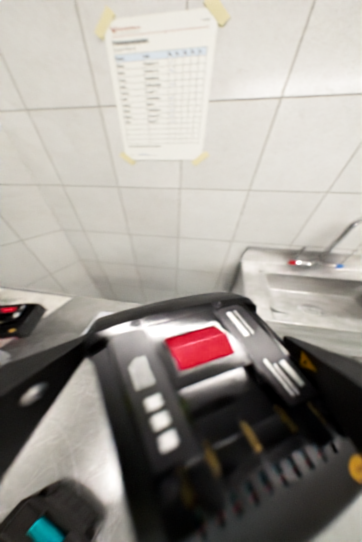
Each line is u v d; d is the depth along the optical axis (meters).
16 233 0.614
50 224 0.726
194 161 0.490
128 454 0.051
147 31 0.336
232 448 0.052
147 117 0.435
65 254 0.839
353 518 0.547
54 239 0.762
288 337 0.079
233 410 0.059
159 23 0.327
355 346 0.437
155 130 0.452
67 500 0.162
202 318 0.074
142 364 0.060
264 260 0.711
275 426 0.056
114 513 0.167
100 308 0.438
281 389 0.059
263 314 0.430
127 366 0.059
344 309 0.605
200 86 0.379
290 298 0.658
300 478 0.051
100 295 1.212
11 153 0.543
